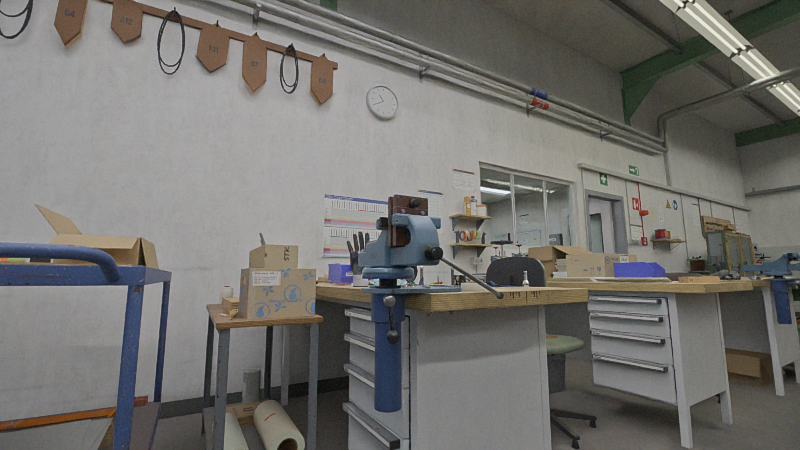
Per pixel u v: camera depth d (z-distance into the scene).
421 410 1.058
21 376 1.931
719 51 4.756
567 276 2.544
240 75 2.744
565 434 2.008
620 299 2.120
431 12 3.849
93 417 1.500
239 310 1.600
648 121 6.128
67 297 2.074
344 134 3.134
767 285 2.643
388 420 1.148
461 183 3.752
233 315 1.435
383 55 3.453
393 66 3.498
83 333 2.090
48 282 0.723
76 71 2.227
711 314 2.140
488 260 3.810
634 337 2.036
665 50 5.227
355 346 1.413
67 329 2.055
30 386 1.944
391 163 3.343
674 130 6.631
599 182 5.093
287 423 1.498
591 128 5.167
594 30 4.812
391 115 3.352
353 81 3.247
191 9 2.621
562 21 4.644
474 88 4.035
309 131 2.973
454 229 3.627
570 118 4.707
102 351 2.124
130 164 2.315
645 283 2.008
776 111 7.144
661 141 5.930
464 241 3.674
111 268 0.720
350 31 3.110
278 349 2.635
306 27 3.077
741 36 4.223
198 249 2.454
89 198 2.184
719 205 7.305
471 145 3.897
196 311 2.401
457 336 1.164
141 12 2.409
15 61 2.080
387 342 0.957
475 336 1.202
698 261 5.211
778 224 7.688
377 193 3.227
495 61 4.278
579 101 5.098
